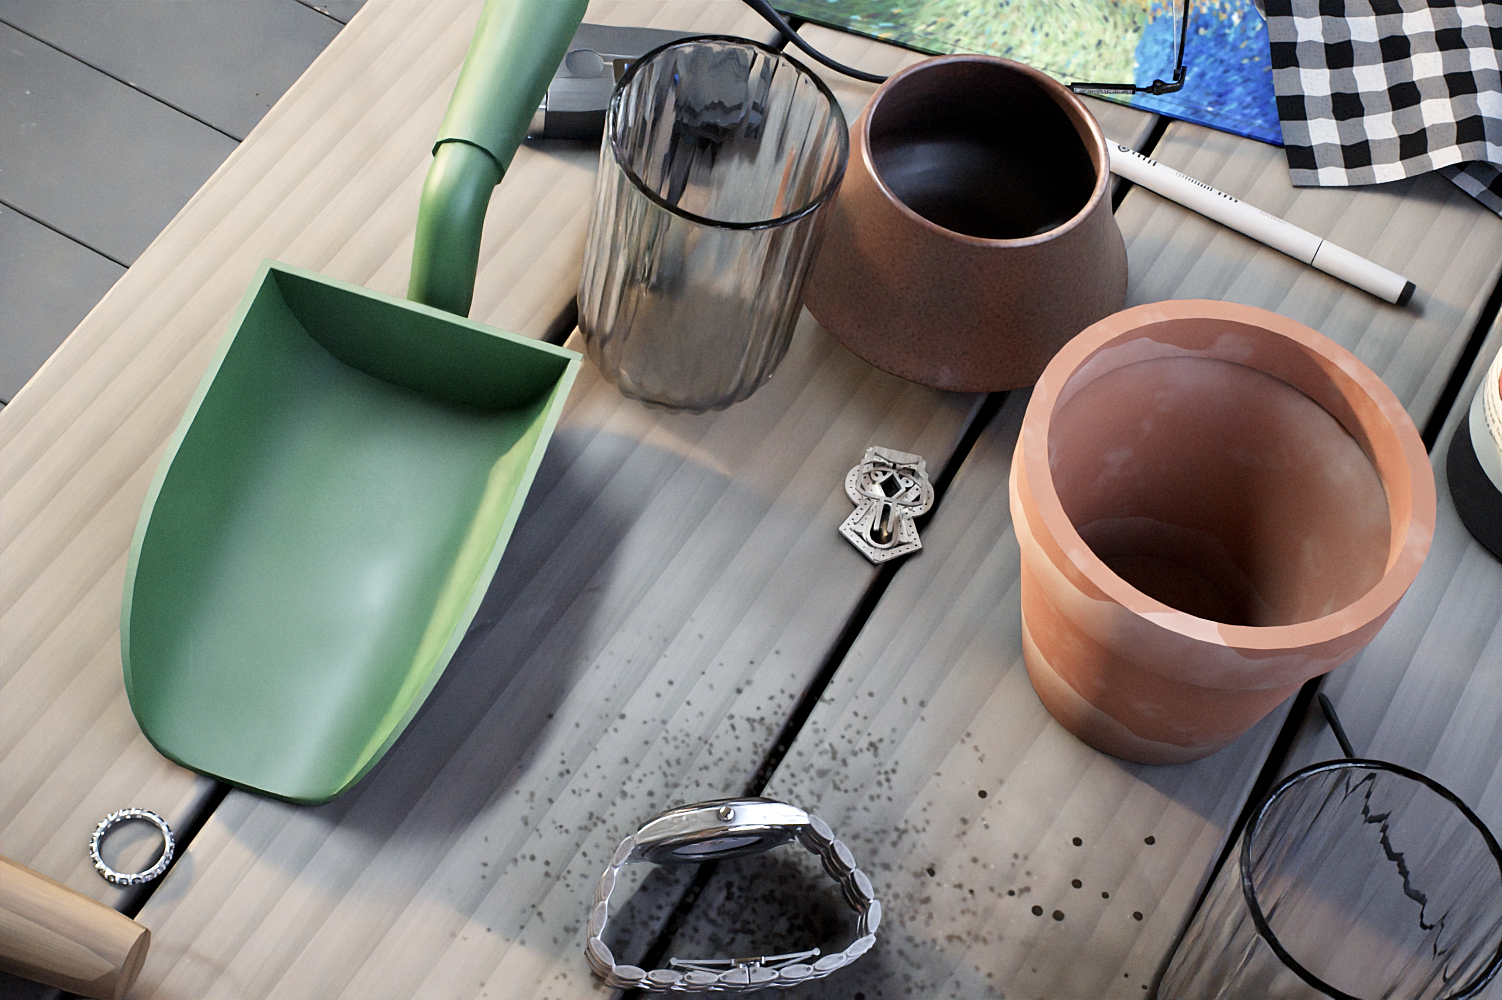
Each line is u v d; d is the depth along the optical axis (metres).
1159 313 0.738
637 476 0.803
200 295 0.817
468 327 0.774
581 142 0.869
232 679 0.744
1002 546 0.806
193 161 1.944
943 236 0.777
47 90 1.962
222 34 2.012
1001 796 0.760
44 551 0.763
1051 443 0.735
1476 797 0.780
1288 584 0.773
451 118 0.775
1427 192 0.905
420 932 0.716
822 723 0.765
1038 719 0.775
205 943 0.706
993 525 0.809
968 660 0.783
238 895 0.715
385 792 0.736
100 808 0.723
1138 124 0.905
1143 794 0.766
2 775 0.724
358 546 0.773
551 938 0.720
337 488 0.783
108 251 1.892
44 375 0.795
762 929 0.728
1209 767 0.774
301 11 2.034
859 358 0.837
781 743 0.775
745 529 0.798
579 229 0.850
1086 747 0.772
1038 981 0.730
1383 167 0.901
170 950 0.704
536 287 0.835
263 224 0.835
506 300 0.831
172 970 0.701
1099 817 0.760
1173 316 0.738
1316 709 0.789
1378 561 0.728
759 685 0.770
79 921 0.676
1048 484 0.702
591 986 0.714
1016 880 0.746
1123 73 0.913
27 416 0.786
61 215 1.903
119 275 1.882
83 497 0.774
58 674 0.743
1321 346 0.739
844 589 0.791
